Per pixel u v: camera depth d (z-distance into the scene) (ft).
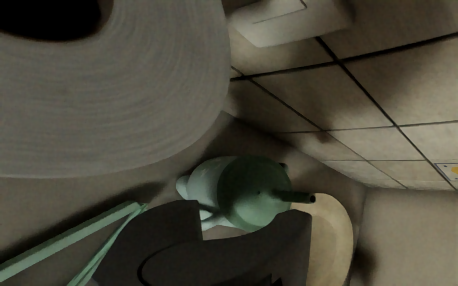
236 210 0.970
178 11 0.366
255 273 0.533
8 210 0.792
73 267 0.892
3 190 0.783
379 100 0.868
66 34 0.359
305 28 0.612
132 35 0.332
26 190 0.811
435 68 0.690
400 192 2.000
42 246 0.817
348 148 1.349
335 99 0.911
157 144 0.356
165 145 0.362
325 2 0.541
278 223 0.681
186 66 0.375
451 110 0.858
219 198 0.944
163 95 0.357
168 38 0.358
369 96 0.871
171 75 0.362
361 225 2.106
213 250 0.552
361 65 0.726
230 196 0.951
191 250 0.543
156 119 0.353
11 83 0.272
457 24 0.566
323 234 1.665
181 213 0.666
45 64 0.286
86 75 0.306
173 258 0.518
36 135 0.286
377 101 0.875
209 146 1.152
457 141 1.058
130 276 0.472
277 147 1.409
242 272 0.512
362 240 2.079
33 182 0.819
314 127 1.157
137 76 0.337
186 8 0.373
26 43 0.277
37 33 0.407
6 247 0.795
